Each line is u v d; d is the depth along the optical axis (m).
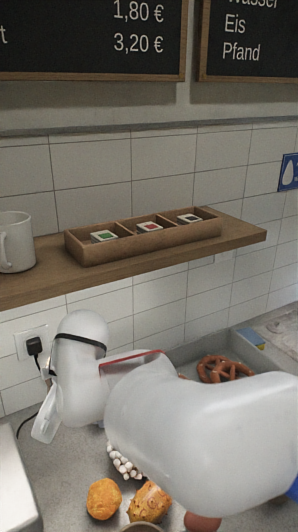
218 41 0.882
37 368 0.997
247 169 1.117
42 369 0.570
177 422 0.250
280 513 0.776
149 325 1.156
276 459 0.242
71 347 0.492
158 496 0.738
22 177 0.789
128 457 0.313
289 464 0.247
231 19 0.877
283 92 1.088
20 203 0.807
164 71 0.841
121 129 0.858
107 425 0.344
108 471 0.860
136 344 1.158
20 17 0.661
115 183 0.906
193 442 0.235
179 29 0.821
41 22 0.681
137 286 1.069
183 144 0.965
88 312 0.529
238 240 0.860
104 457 0.892
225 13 0.863
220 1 0.846
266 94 1.058
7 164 0.764
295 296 1.530
